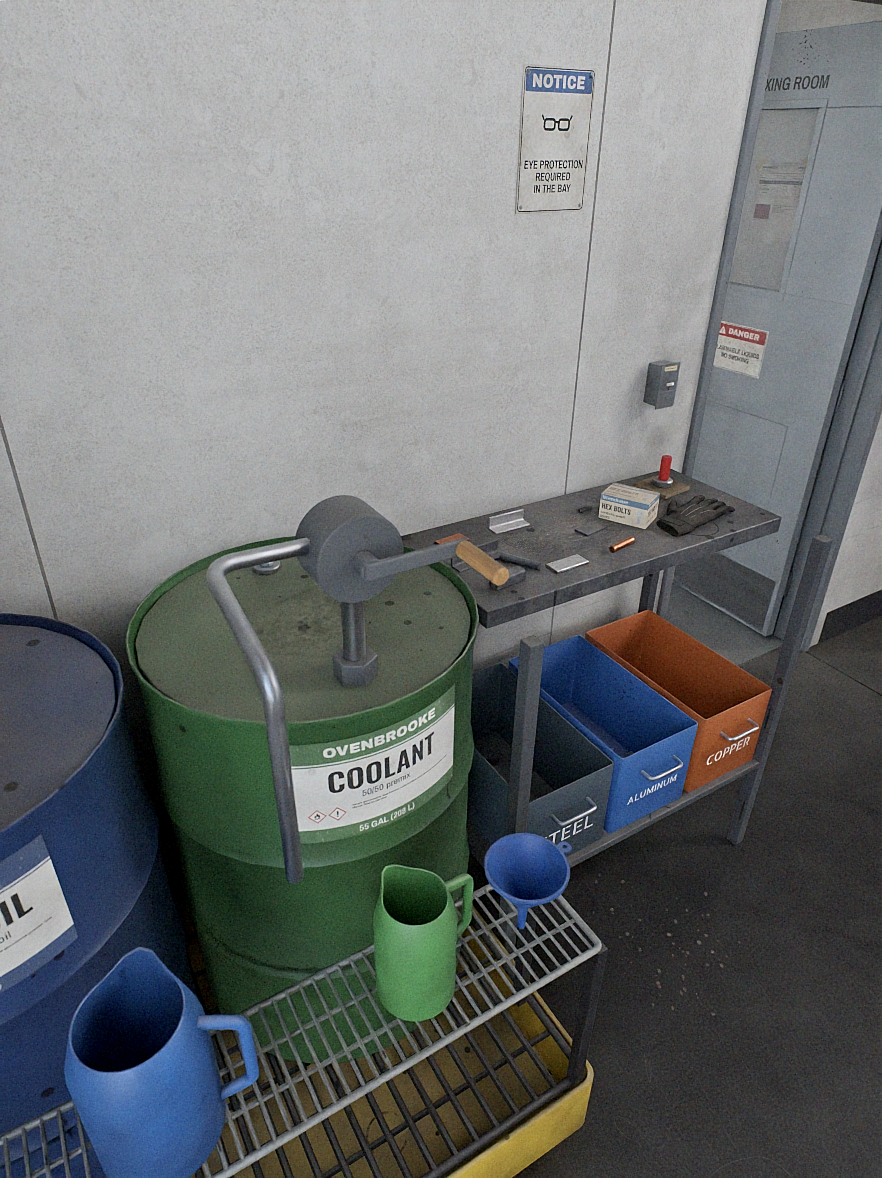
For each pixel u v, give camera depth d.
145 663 1.194
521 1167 1.492
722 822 2.280
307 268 1.392
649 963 1.887
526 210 1.567
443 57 1.353
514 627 2.110
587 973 1.310
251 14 1.179
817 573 1.758
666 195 1.735
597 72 1.517
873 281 2.457
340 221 1.386
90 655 1.211
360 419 1.583
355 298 1.464
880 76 2.242
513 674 1.977
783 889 2.077
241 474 1.501
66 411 1.289
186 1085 0.905
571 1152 1.533
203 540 1.520
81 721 1.074
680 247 1.822
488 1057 1.679
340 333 1.479
